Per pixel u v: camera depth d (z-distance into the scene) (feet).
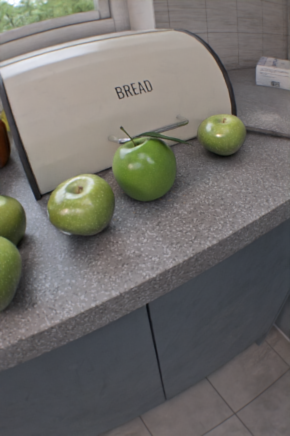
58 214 0.906
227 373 3.178
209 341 1.986
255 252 1.490
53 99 1.161
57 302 0.824
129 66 1.296
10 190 1.355
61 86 1.178
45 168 1.204
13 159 1.639
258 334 2.850
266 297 2.126
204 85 1.438
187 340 1.722
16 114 1.105
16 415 1.269
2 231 0.901
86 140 1.248
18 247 1.027
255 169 1.268
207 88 1.448
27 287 0.876
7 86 1.120
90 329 0.866
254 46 2.924
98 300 0.820
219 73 1.469
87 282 0.876
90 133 1.246
